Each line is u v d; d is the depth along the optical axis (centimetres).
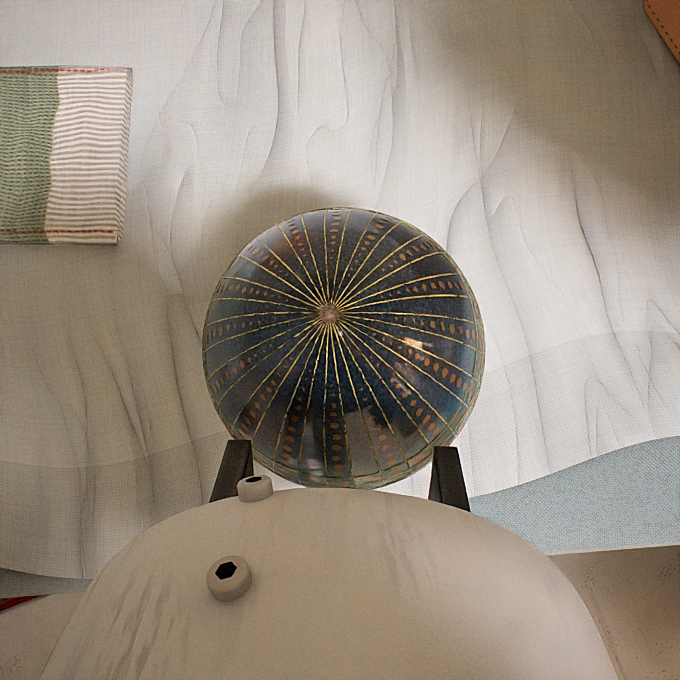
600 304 23.6
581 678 6.5
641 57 25.2
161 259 24.9
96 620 7.0
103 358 24.3
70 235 24.5
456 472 10.5
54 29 26.6
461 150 25.0
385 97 25.4
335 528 7.3
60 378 24.3
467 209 24.6
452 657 6.0
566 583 8.0
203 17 26.3
